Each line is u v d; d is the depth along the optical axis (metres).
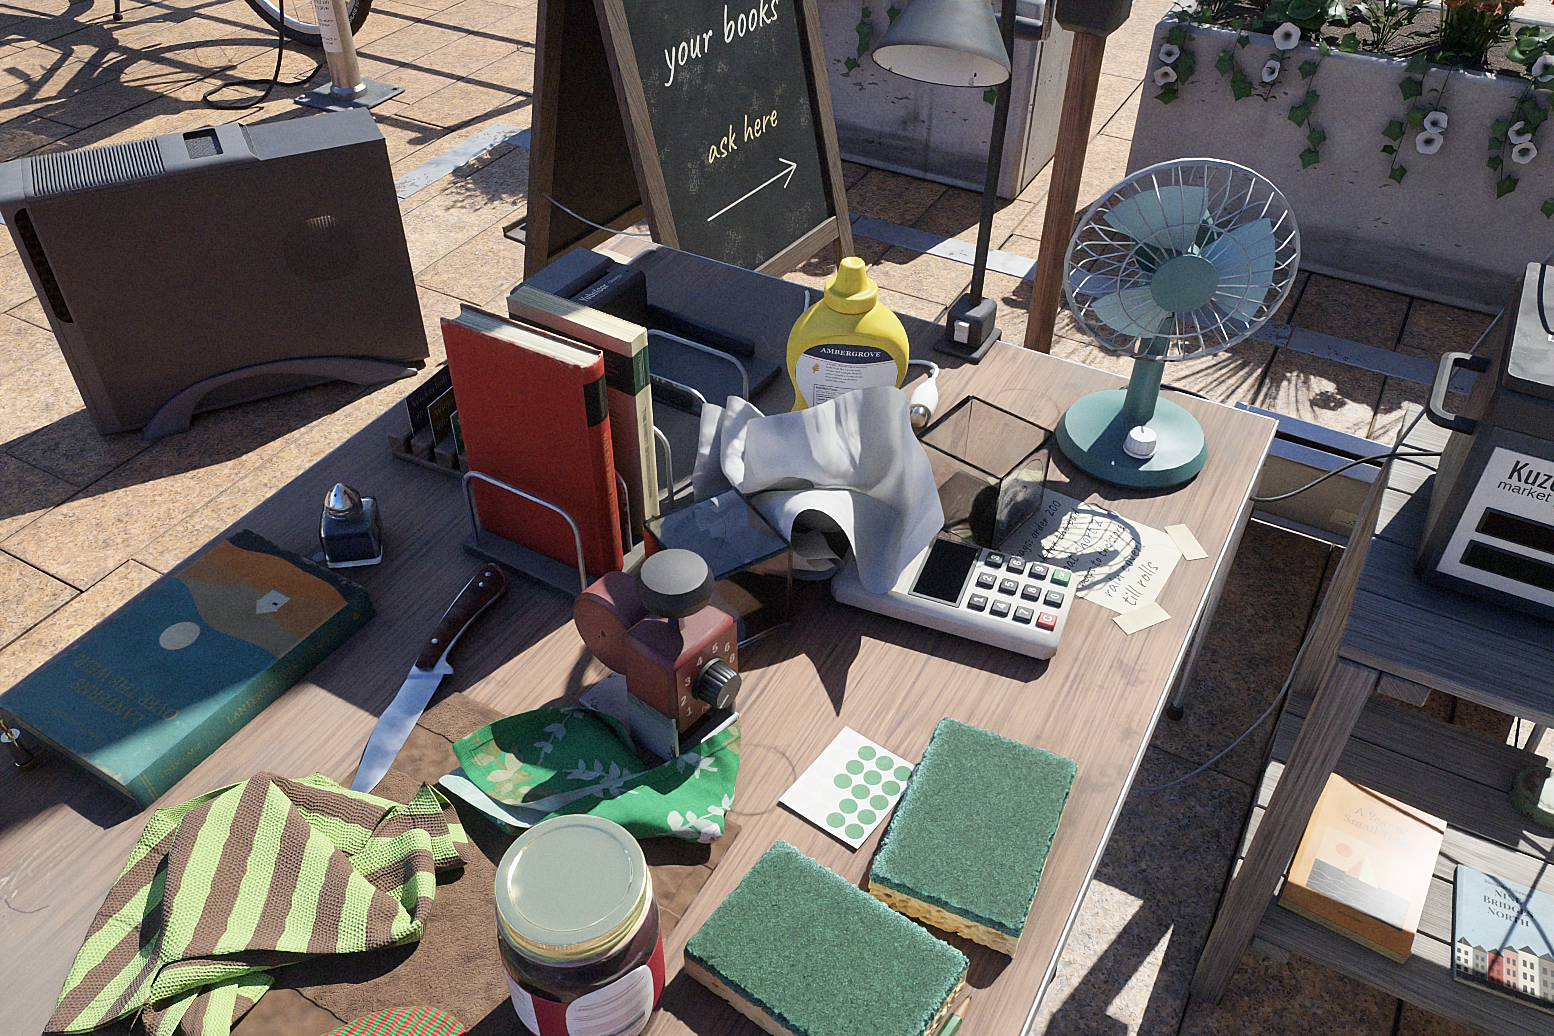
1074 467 1.044
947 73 0.804
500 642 0.888
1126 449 1.017
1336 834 1.425
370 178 2.200
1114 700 0.849
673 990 0.688
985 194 1.096
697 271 1.291
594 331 0.852
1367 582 1.143
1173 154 2.761
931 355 1.173
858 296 0.921
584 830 0.610
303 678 0.861
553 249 2.413
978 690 0.856
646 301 1.183
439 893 0.729
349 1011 0.673
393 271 2.324
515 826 0.751
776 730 0.828
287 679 0.849
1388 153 2.507
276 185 2.135
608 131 2.343
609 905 0.579
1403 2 2.730
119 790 0.785
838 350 0.941
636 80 2.008
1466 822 1.458
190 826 0.731
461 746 0.785
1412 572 1.154
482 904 0.723
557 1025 0.605
